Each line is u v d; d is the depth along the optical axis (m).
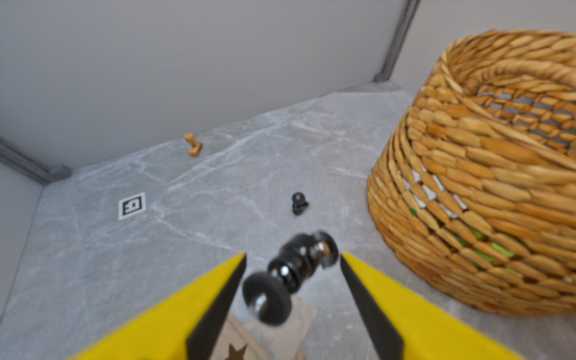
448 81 0.234
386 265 0.374
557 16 0.390
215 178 0.504
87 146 0.503
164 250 0.398
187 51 0.451
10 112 0.397
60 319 0.332
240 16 0.448
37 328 0.325
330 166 0.522
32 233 0.423
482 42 0.329
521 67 0.161
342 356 0.299
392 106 0.677
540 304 0.257
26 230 0.421
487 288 0.275
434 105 0.253
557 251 0.190
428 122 0.264
